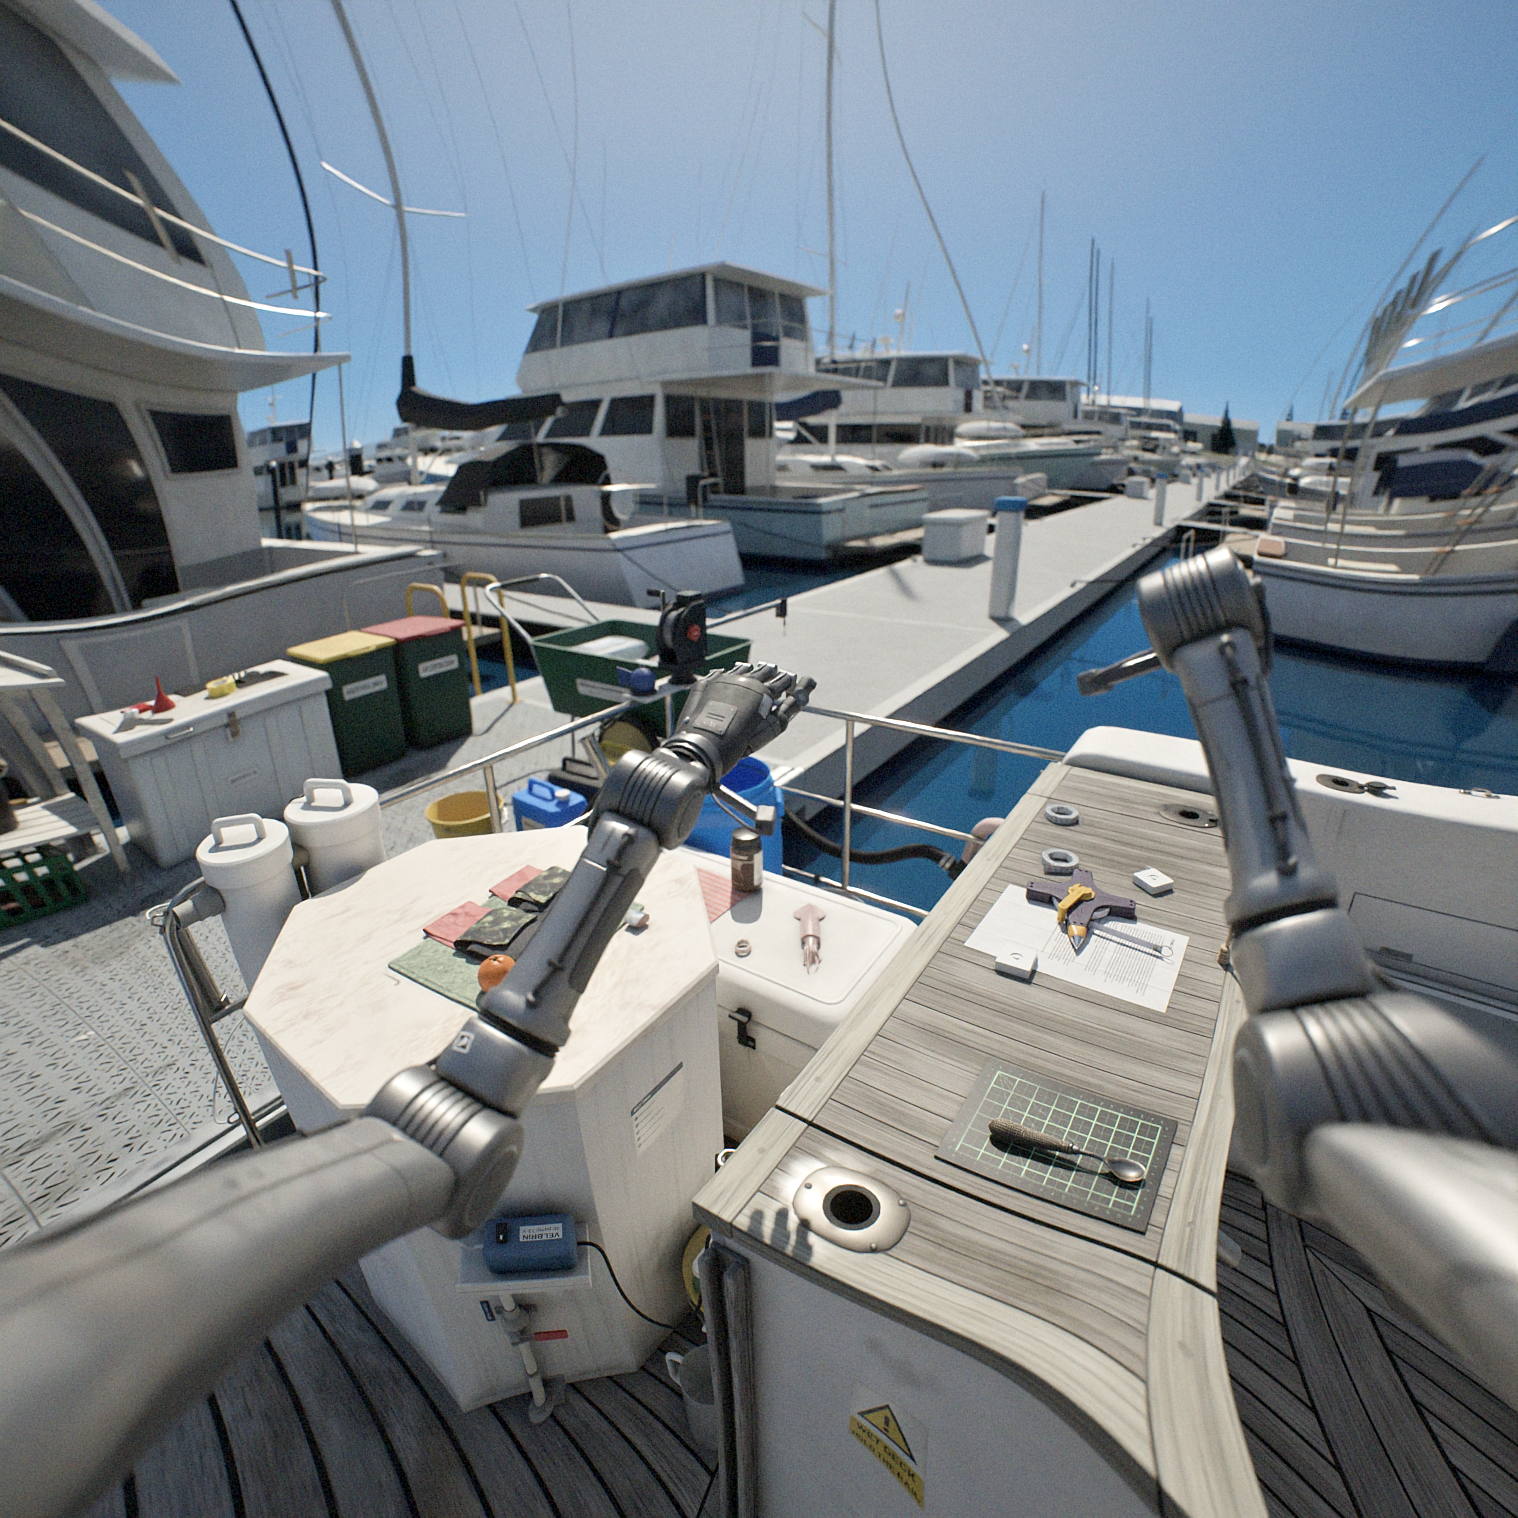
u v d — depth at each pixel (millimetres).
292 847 1452
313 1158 393
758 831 693
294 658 3768
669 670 2458
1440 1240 279
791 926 1800
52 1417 252
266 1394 1300
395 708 3999
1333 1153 314
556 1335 1106
